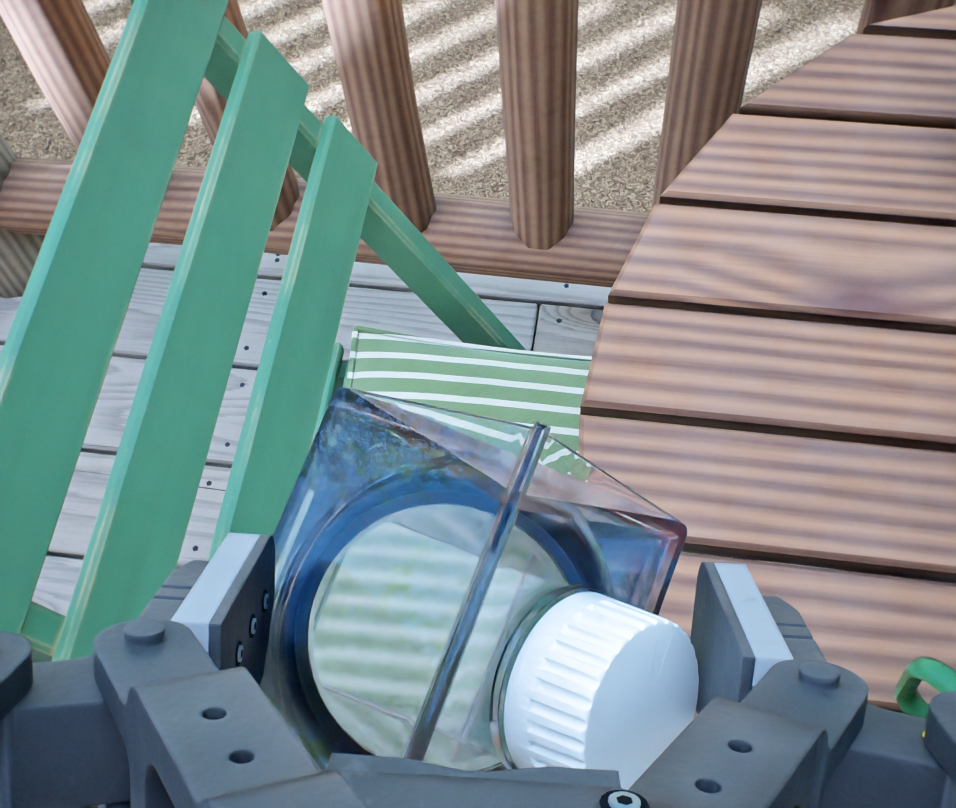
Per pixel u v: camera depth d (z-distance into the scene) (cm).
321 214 84.7
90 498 151.4
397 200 137.7
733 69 113.0
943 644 63.4
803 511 67.3
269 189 79.9
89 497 151.5
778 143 79.2
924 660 55.4
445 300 103.1
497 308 160.6
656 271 75.2
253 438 75.9
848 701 14.3
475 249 143.8
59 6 119.8
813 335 72.4
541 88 118.1
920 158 77.9
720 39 109.1
